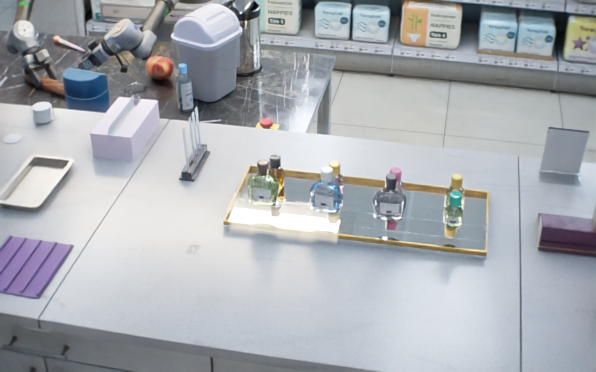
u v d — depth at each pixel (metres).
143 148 2.420
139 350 1.858
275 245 2.044
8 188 2.215
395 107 4.582
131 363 1.885
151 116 2.462
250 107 2.888
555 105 4.614
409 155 2.388
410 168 2.331
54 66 3.169
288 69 3.133
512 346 1.751
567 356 1.723
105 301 1.872
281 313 1.842
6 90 3.007
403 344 1.761
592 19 4.518
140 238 2.066
